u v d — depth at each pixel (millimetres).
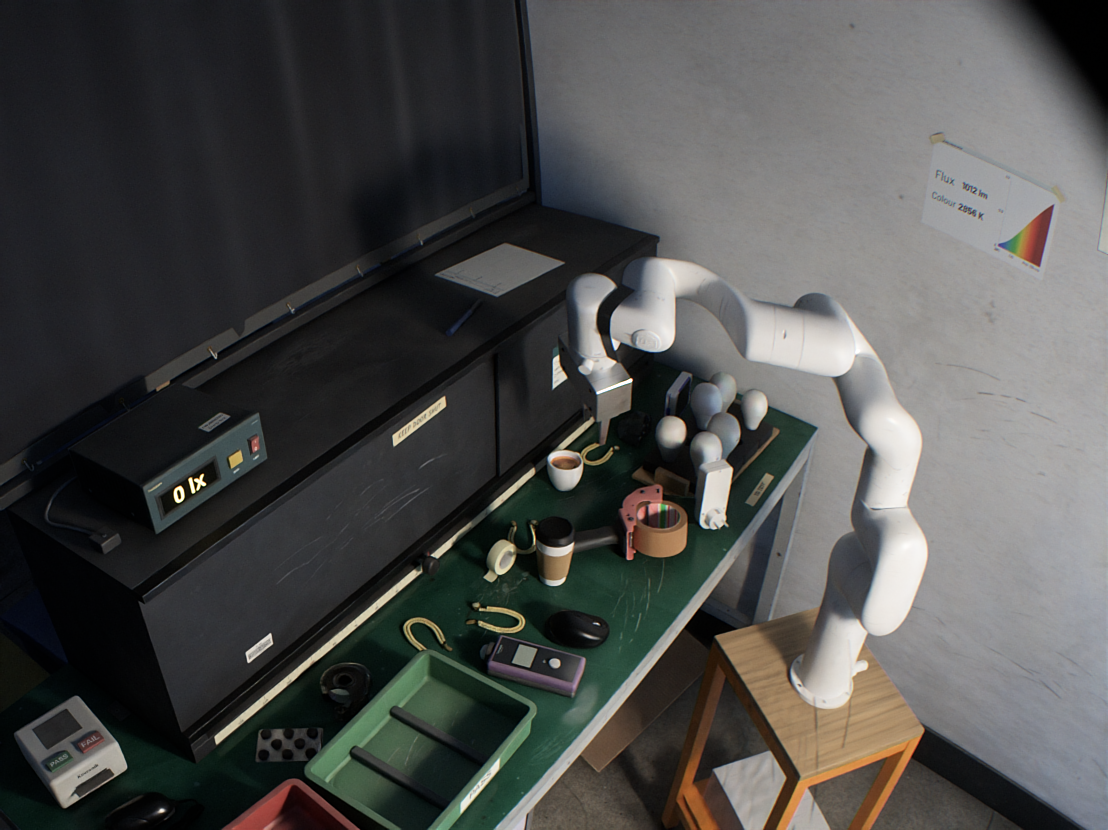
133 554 1206
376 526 1428
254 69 1213
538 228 1705
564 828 2010
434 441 1428
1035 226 986
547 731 1288
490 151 1641
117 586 1189
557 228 1694
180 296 1351
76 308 1238
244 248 1382
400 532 1480
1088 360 1031
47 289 1197
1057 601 1330
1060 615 1336
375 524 1424
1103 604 1227
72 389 1308
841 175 1264
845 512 1712
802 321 981
